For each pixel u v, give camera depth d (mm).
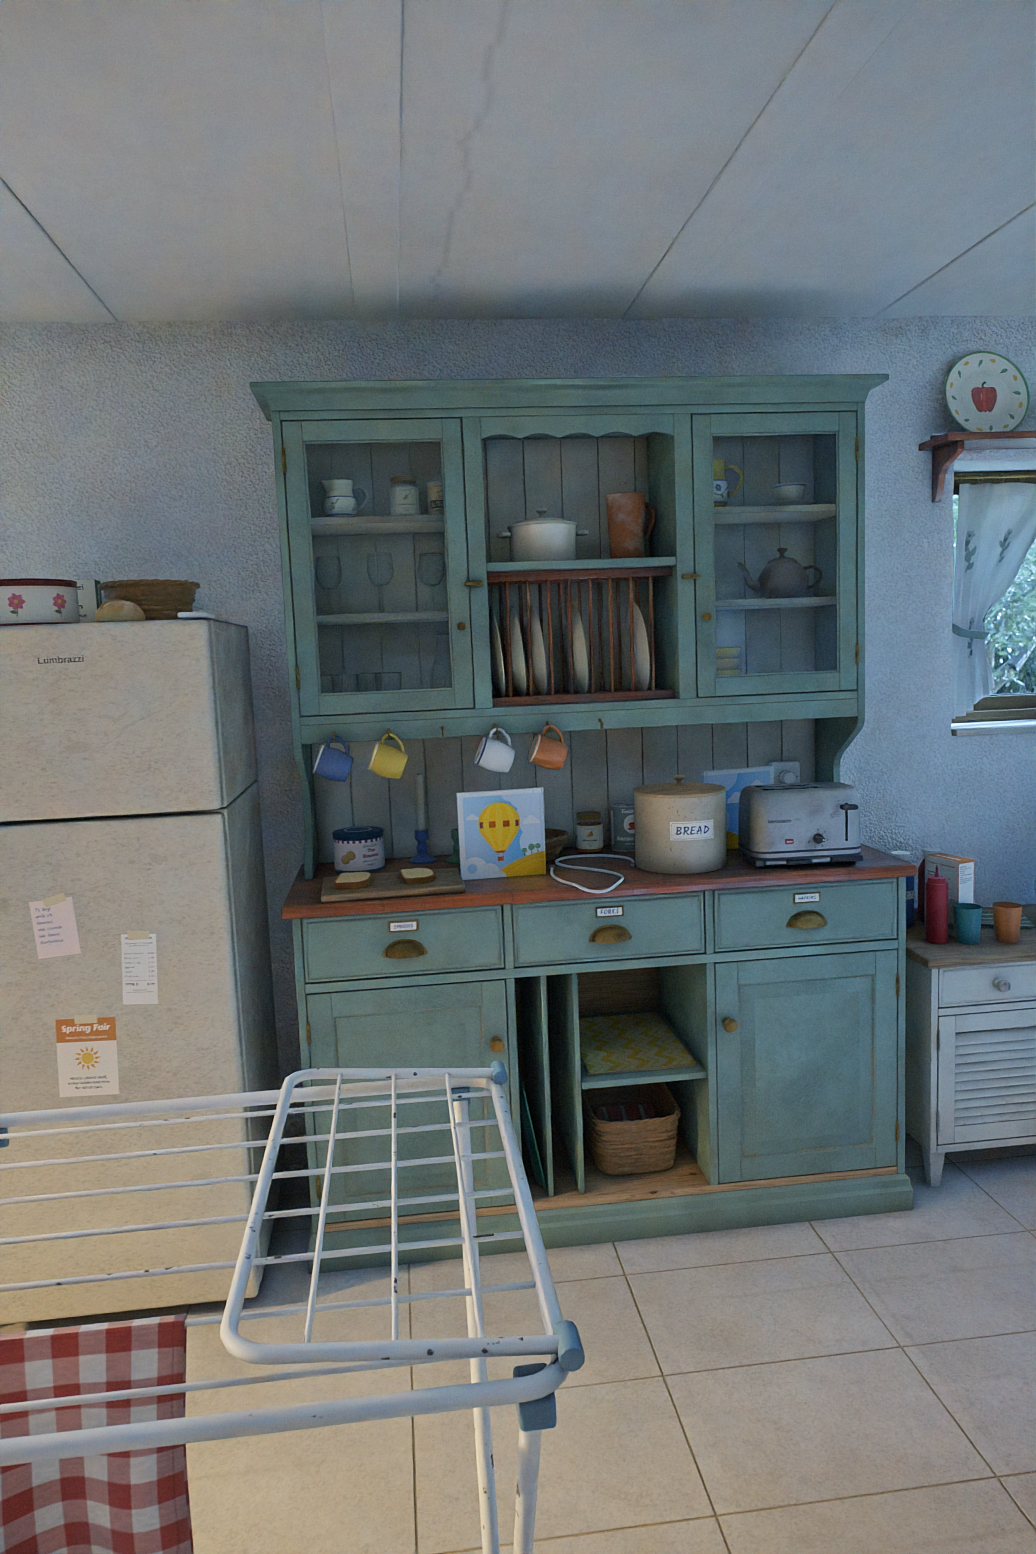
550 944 2383
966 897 2717
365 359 2648
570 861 2643
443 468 2426
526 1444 744
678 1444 1834
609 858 2660
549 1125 2453
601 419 2454
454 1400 677
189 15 1375
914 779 2952
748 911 2429
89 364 2574
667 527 2579
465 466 2428
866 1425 1860
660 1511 1694
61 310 2459
